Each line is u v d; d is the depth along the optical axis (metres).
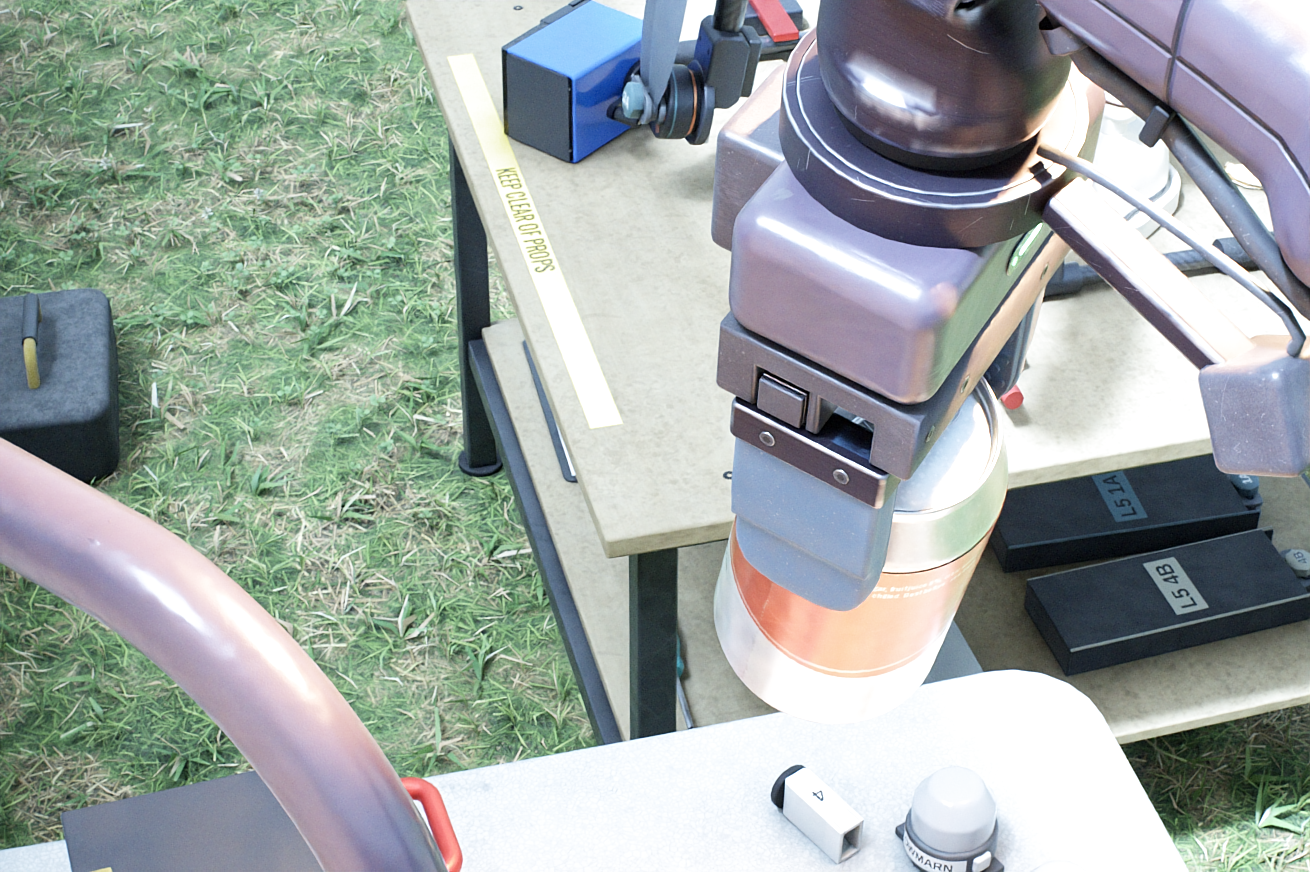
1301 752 2.194
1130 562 2.093
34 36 3.289
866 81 0.516
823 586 0.600
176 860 0.841
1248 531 2.126
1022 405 1.763
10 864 1.075
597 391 1.774
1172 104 0.482
